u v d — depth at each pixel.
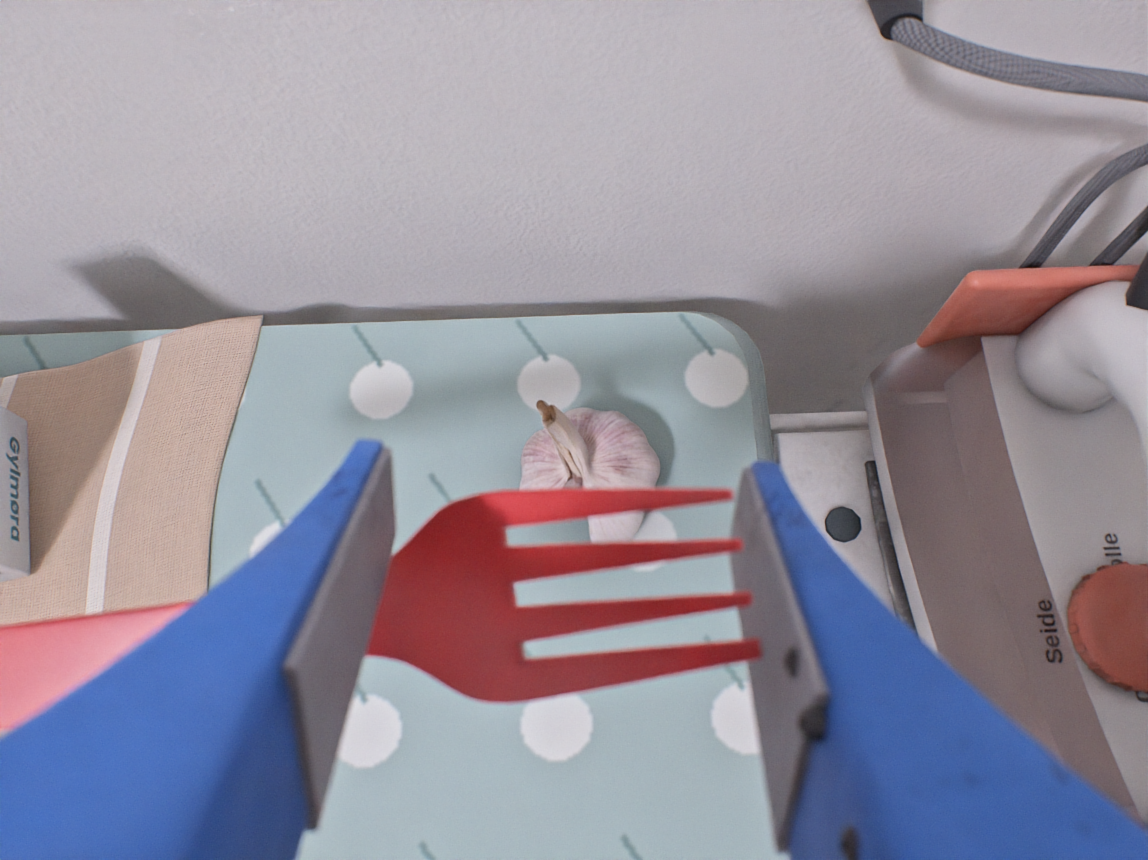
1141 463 0.332
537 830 0.346
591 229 0.442
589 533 0.386
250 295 0.491
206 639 0.081
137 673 0.076
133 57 0.327
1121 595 0.307
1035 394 0.340
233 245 0.444
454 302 0.506
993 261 0.483
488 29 0.320
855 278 0.495
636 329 0.418
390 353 0.416
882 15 0.227
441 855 0.344
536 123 0.367
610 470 0.354
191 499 0.392
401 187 0.405
